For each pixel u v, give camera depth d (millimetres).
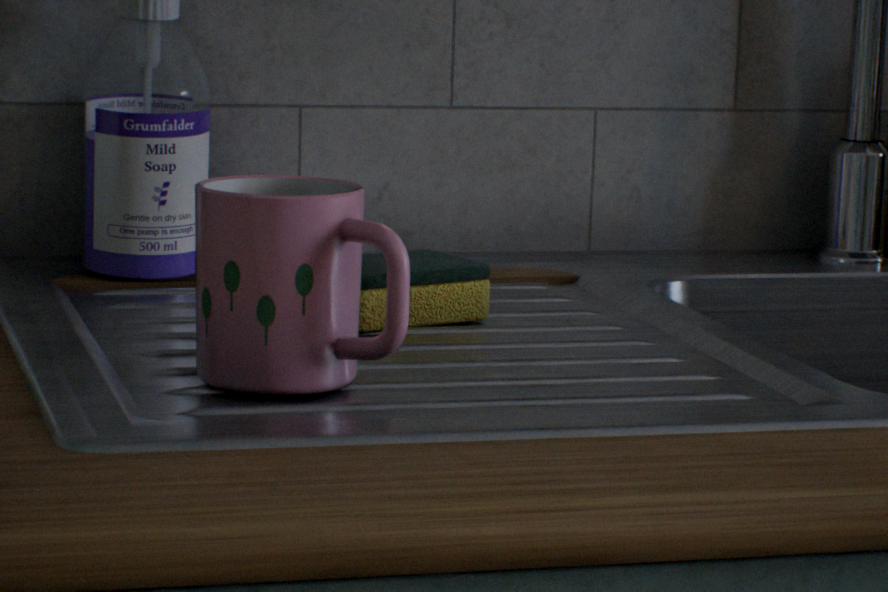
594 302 1359
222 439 954
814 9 1521
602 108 1492
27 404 1021
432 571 888
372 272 1233
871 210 1492
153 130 1325
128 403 1030
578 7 1474
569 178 1495
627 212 1511
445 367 1154
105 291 1327
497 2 1458
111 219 1340
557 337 1245
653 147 1507
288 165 1440
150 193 1334
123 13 1333
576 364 1173
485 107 1469
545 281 1421
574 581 920
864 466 961
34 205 1399
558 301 1358
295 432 969
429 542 877
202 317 1072
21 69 1382
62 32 1384
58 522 842
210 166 1426
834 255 1498
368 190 1458
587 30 1479
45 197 1400
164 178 1334
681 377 1143
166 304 1292
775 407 1059
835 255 1497
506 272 1433
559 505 896
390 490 895
